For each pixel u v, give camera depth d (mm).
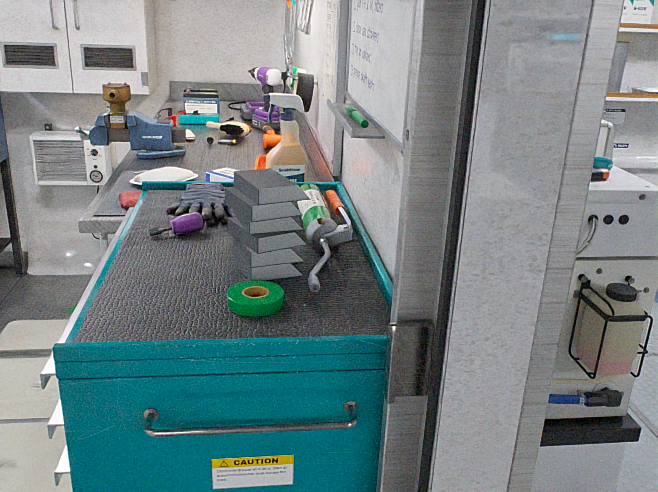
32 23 2762
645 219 1586
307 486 905
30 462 2037
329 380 846
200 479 878
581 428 1762
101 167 3141
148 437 843
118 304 929
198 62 3178
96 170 3133
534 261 712
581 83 645
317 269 1014
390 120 992
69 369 794
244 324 889
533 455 813
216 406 839
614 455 1827
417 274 768
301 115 2472
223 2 3093
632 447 2232
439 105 697
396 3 947
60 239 3405
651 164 3637
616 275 1634
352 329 888
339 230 1119
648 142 3629
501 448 802
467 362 749
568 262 718
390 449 858
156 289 981
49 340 2740
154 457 856
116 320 884
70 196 3339
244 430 805
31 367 2542
